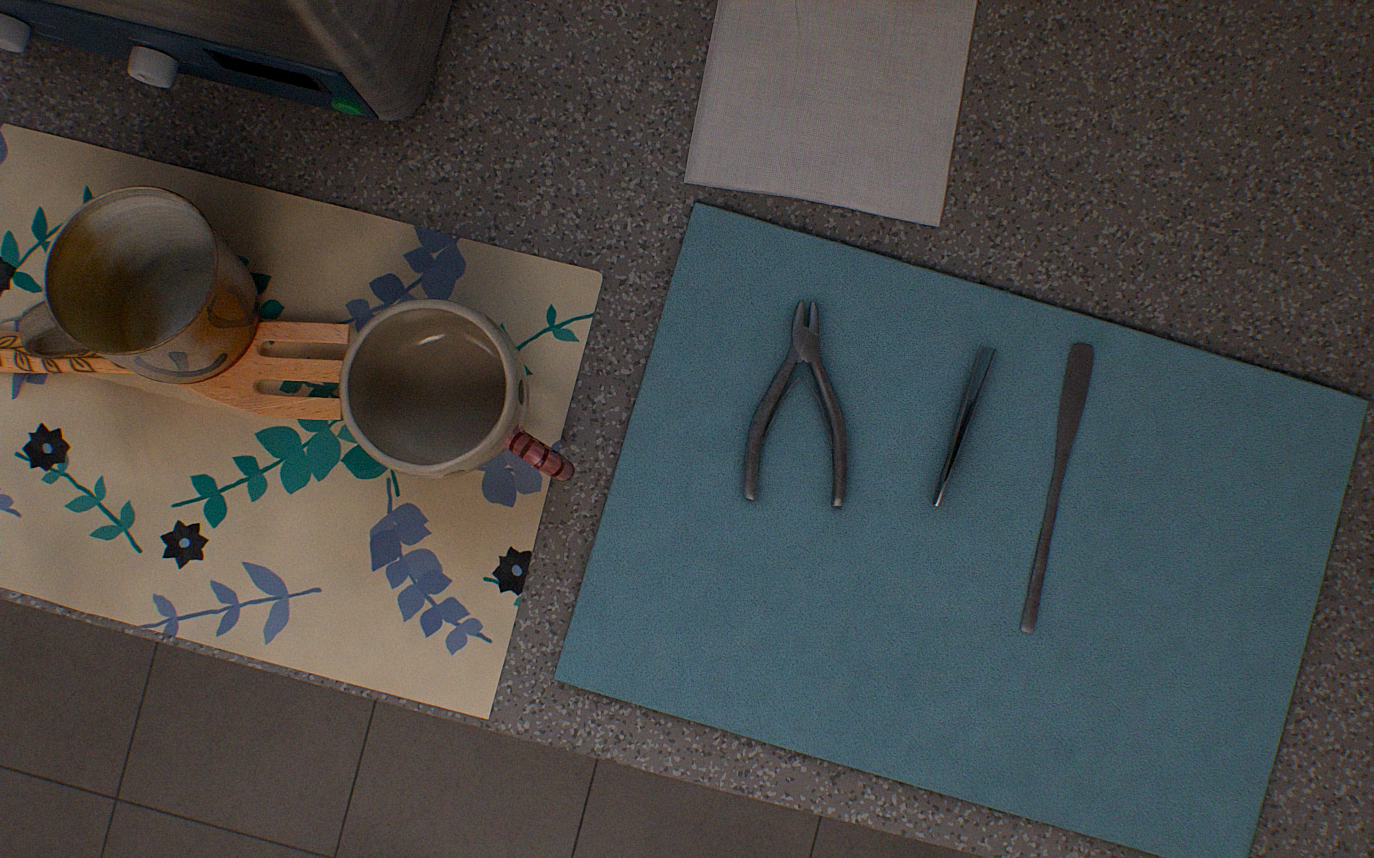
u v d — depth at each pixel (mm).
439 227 677
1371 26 683
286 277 675
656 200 678
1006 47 683
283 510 667
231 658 664
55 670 1555
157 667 1555
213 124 681
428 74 658
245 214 677
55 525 667
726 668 657
